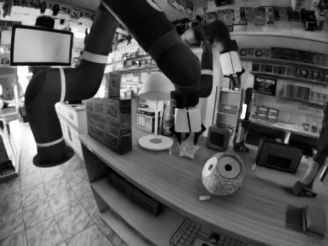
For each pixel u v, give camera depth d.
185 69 0.261
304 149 1.380
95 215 1.036
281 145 0.435
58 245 0.631
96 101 0.613
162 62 0.258
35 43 0.305
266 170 0.456
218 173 0.307
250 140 1.836
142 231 0.543
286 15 0.922
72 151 0.526
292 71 1.451
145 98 0.698
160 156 0.583
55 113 0.433
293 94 1.419
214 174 0.313
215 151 0.647
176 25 2.383
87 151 0.803
